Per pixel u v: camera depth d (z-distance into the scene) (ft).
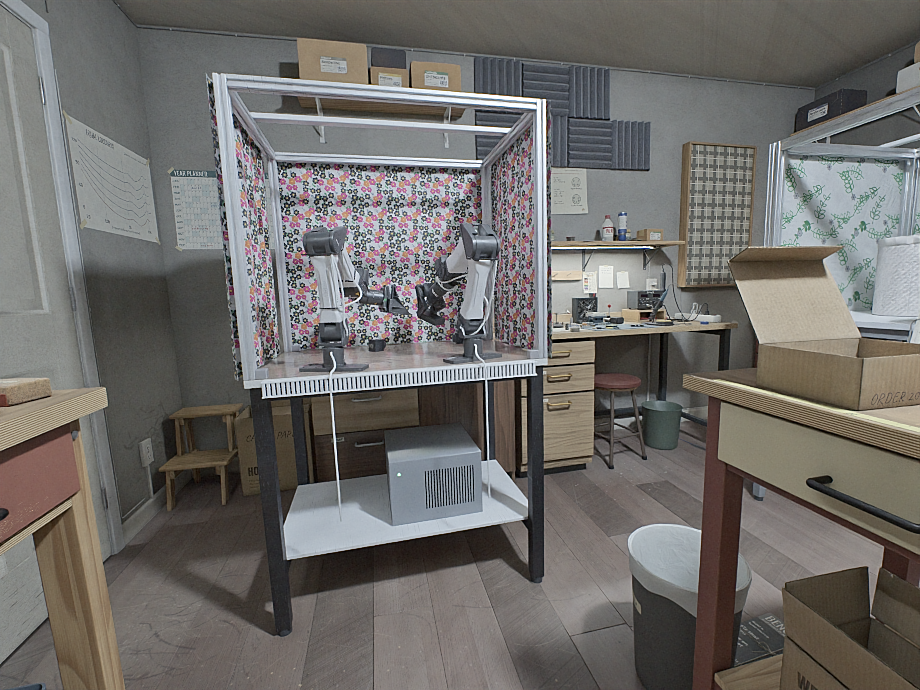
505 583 4.622
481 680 3.468
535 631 3.952
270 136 7.270
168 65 6.807
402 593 4.518
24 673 3.633
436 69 7.049
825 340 2.152
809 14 6.939
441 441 4.995
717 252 9.326
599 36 7.428
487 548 5.267
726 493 2.341
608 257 8.983
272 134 7.273
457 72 7.128
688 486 6.703
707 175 9.030
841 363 1.700
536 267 4.171
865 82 8.618
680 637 3.012
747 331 10.038
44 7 4.691
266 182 7.344
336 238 3.746
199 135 7.031
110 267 5.666
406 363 4.212
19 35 4.330
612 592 4.427
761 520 5.662
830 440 1.698
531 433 4.367
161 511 6.443
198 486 7.281
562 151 8.372
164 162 6.968
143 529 5.942
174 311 7.281
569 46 7.712
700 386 2.332
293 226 5.364
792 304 2.207
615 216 8.899
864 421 1.540
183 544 5.548
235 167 3.424
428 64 7.012
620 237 8.300
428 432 5.334
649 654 3.240
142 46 6.696
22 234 4.266
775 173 5.572
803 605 2.062
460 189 5.833
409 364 4.147
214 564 5.108
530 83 8.020
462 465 4.615
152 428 6.474
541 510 4.500
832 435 1.691
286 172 5.267
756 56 8.213
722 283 9.490
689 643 2.989
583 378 7.001
